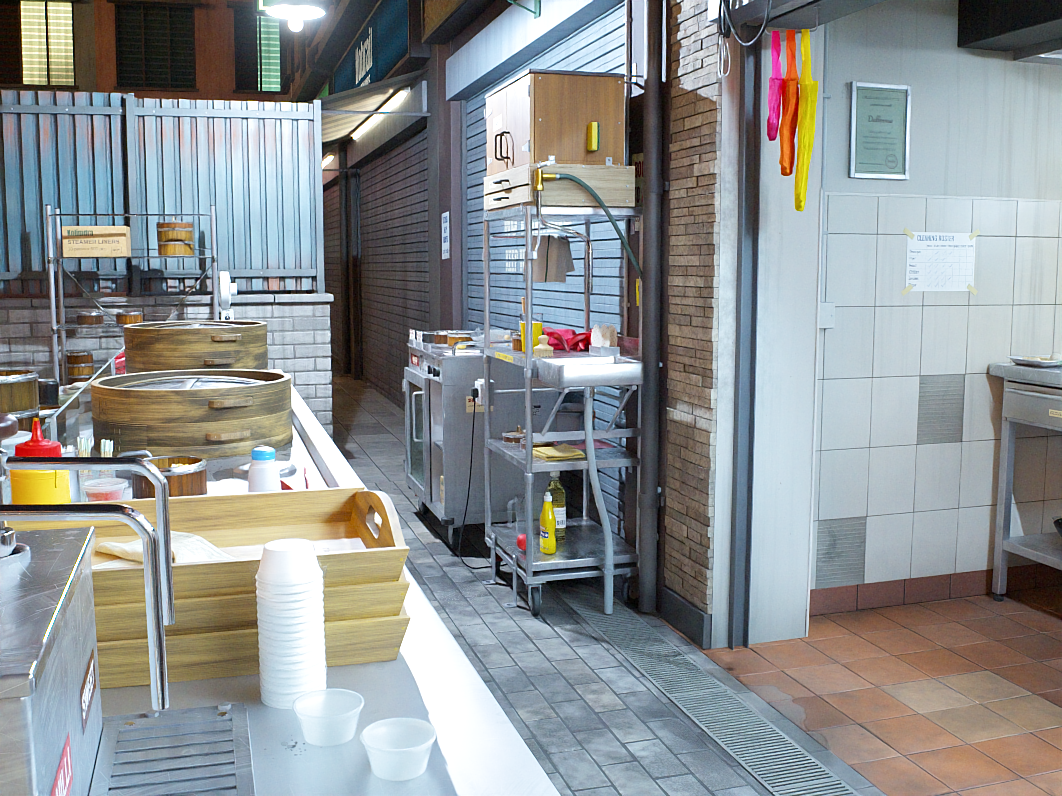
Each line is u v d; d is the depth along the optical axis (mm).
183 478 1824
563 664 3344
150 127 5553
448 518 4590
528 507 3741
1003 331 3878
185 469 1826
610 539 3762
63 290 5543
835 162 3593
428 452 4830
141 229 5603
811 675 3235
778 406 3434
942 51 3666
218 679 1042
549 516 3870
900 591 3882
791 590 3531
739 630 3487
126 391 2225
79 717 769
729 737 2815
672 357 3637
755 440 3425
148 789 797
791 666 3311
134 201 5522
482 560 4533
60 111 5401
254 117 5685
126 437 2238
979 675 3213
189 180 5642
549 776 2604
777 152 3328
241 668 1048
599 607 3909
